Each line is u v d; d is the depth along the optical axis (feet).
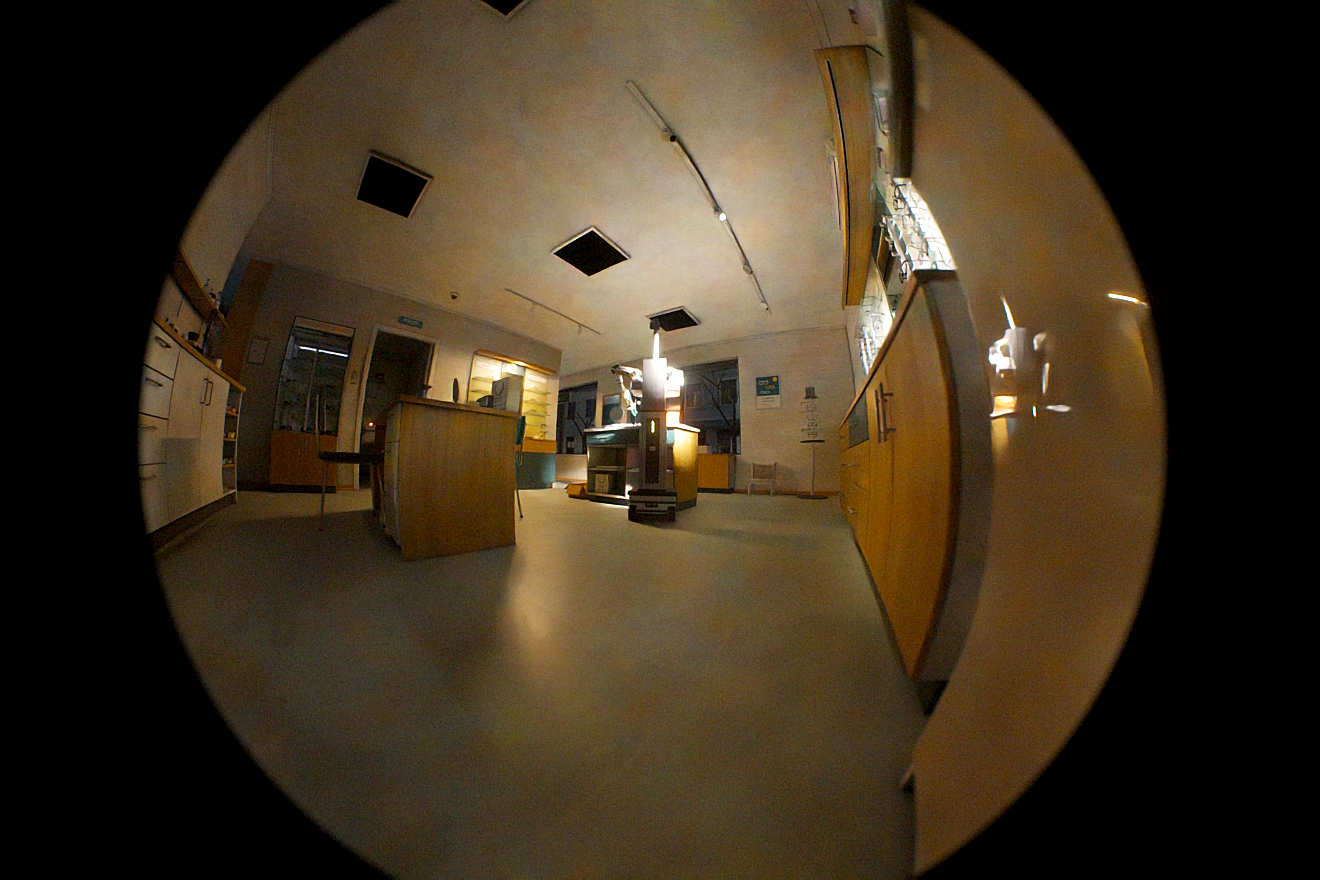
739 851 0.325
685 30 1.525
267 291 3.511
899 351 1.665
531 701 1.272
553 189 5.509
